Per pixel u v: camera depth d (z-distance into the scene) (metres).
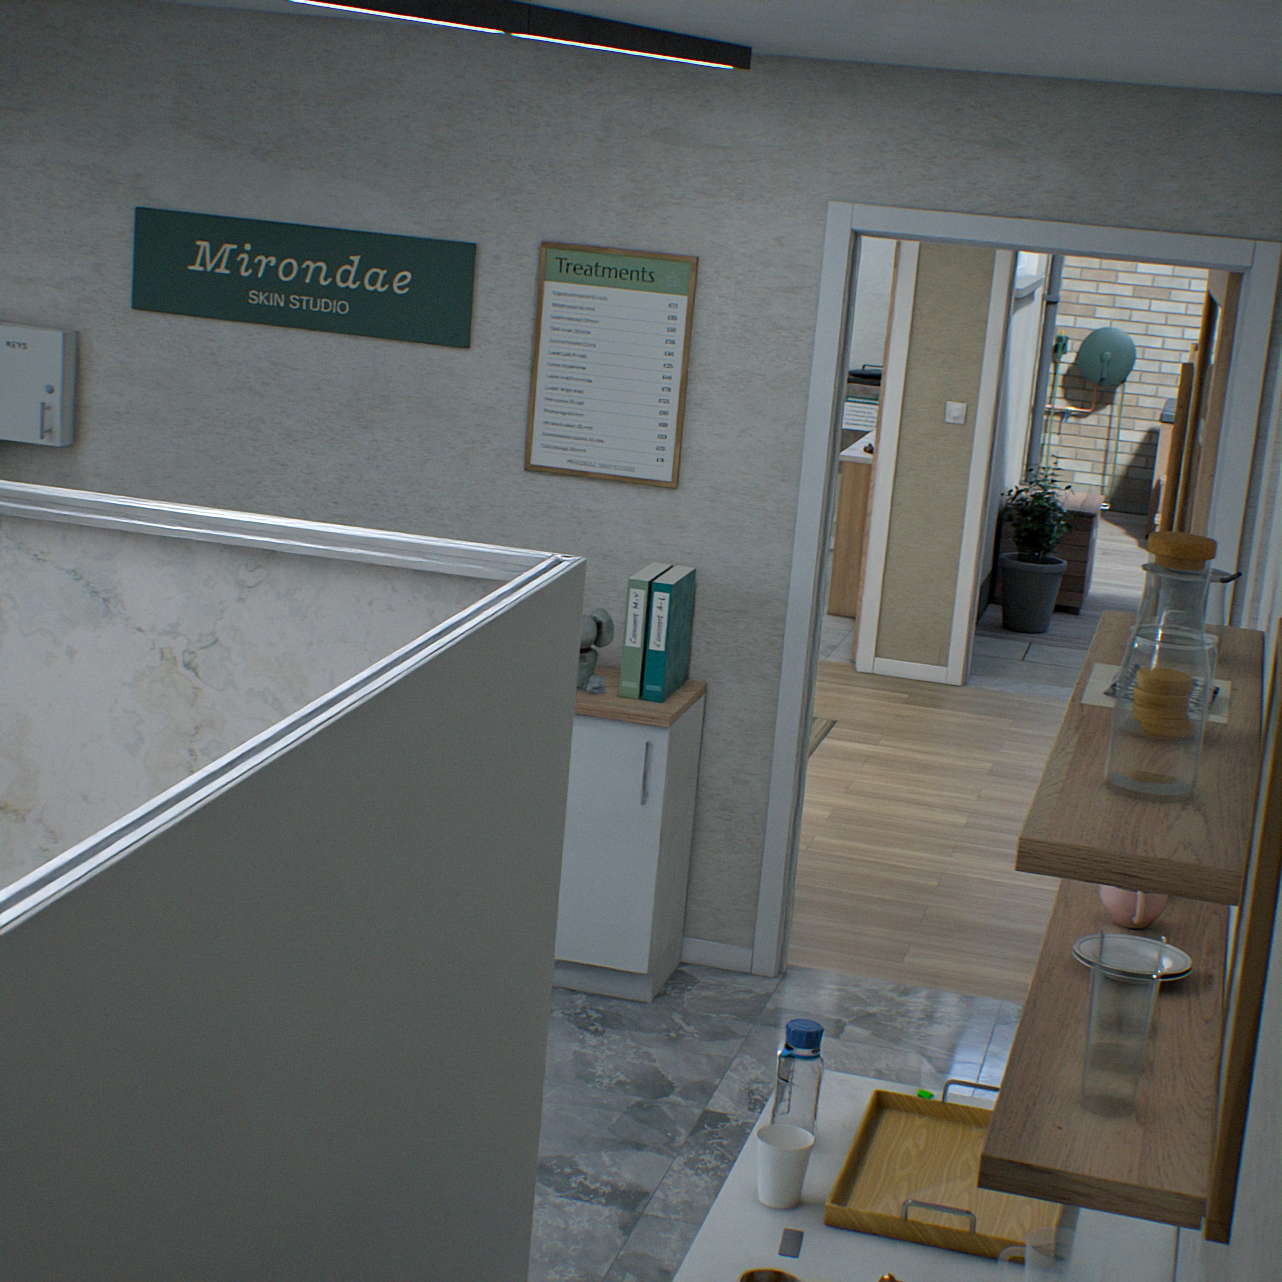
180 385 6.898
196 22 6.686
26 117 6.864
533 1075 2.640
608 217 6.496
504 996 2.467
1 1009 1.353
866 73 6.257
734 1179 3.358
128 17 6.733
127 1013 1.526
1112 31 3.139
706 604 6.627
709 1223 3.221
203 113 6.730
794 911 7.341
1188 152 6.095
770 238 6.397
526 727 2.411
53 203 6.892
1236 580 6.258
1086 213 6.183
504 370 6.648
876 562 10.468
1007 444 12.249
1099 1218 3.343
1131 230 6.150
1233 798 2.510
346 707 1.882
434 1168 2.290
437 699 2.097
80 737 2.748
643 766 6.309
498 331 6.632
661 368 6.522
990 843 8.217
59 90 6.824
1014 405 12.331
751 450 6.515
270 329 6.798
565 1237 5.135
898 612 10.499
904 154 6.270
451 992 2.267
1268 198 6.068
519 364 6.634
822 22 3.684
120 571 2.698
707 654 6.652
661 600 6.323
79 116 6.823
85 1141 1.490
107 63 6.773
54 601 2.724
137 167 6.808
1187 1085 2.600
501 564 2.569
